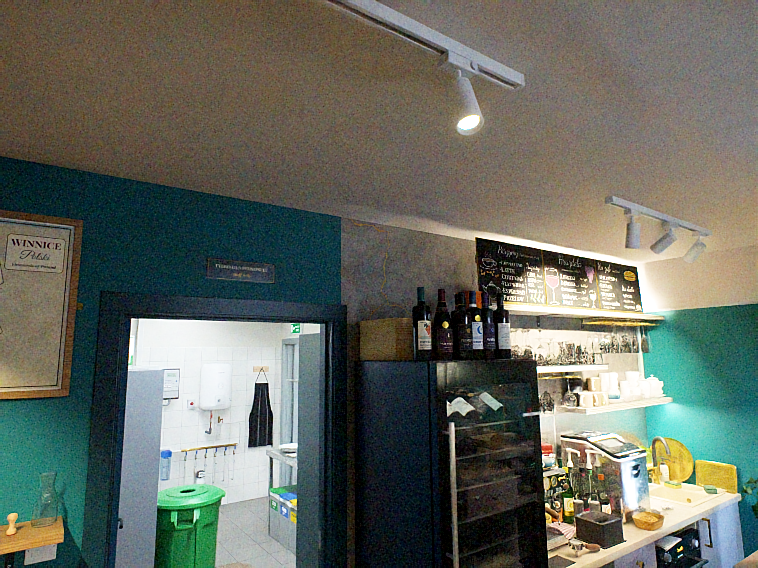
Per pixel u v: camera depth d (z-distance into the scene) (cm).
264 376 665.3
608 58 112.4
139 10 95.0
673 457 360.9
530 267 289.7
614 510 274.7
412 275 260.2
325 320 226.0
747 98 131.1
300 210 225.6
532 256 292.7
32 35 101.9
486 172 182.3
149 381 295.9
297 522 266.4
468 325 199.0
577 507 266.2
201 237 197.4
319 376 257.9
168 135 148.6
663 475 354.1
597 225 260.8
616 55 111.3
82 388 167.1
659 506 301.6
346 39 104.5
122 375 185.9
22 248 161.6
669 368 369.0
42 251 164.7
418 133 149.4
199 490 409.5
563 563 220.8
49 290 164.4
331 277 230.7
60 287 166.4
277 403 671.3
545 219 247.7
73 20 97.5
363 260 242.8
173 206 192.6
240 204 208.9
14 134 146.6
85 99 127.3
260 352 666.5
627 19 99.3
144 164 170.6
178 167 173.7
